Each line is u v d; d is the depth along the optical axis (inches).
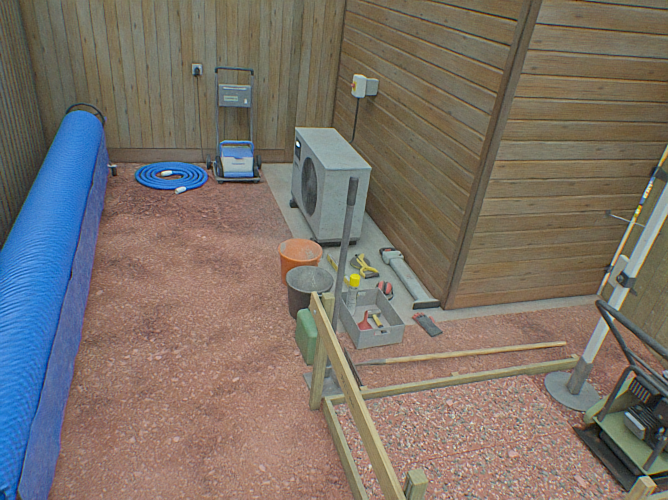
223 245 152.06
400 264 149.71
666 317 124.95
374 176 174.43
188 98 192.08
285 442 93.33
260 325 121.61
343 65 197.51
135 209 165.59
